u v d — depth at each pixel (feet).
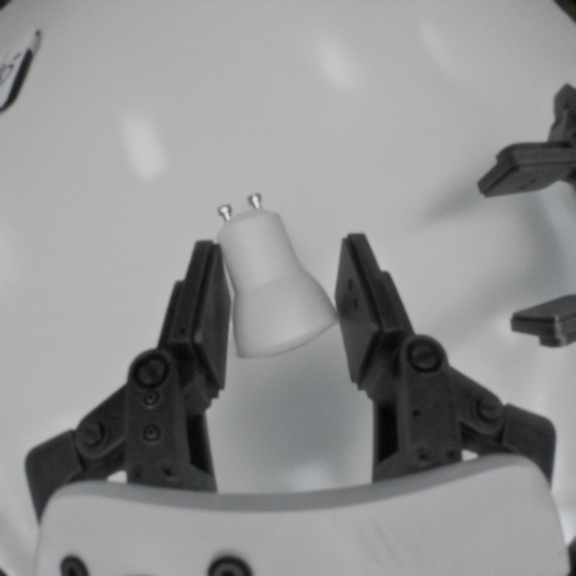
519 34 0.578
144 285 0.485
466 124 0.524
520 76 0.551
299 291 0.275
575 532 0.433
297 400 0.475
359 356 0.244
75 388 0.467
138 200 0.497
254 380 0.477
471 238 0.502
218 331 0.266
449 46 0.548
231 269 0.292
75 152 0.504
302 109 0.516
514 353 0.486
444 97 0.529
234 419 0.471
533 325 0.244
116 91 0.518
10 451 0.444
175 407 0.166
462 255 0.499
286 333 0.260
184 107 0.514
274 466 0.465
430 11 0.562
